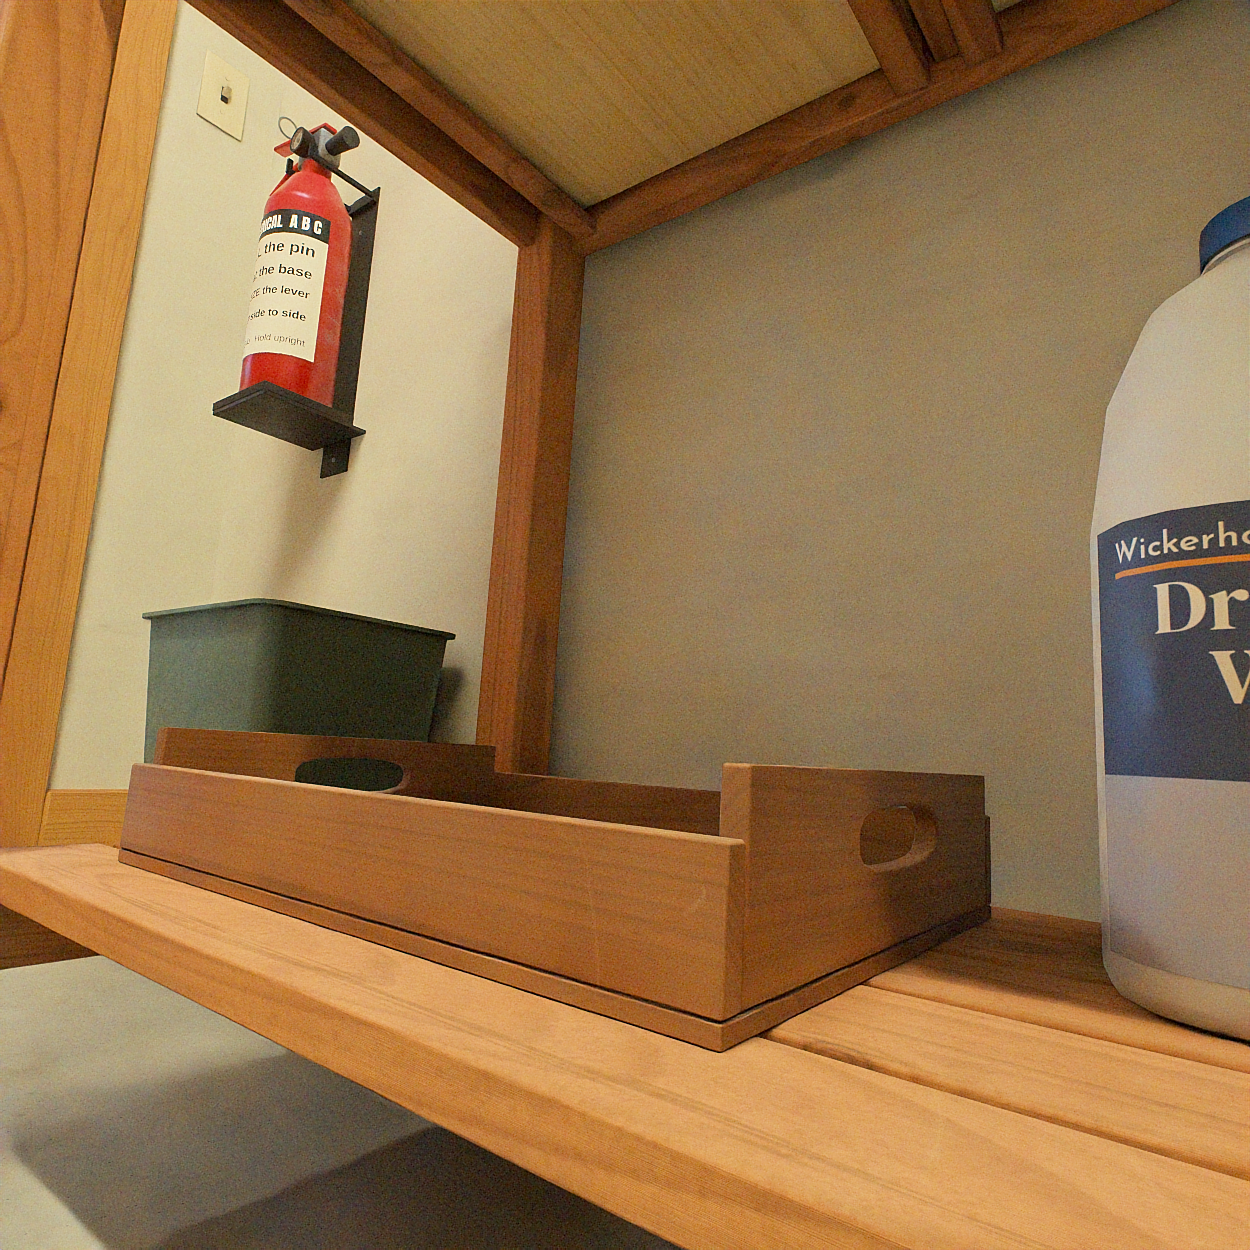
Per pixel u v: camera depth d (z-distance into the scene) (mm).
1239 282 271
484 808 262
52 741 1039
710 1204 144
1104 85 545
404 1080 196
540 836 241
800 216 679
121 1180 411
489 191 727
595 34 567
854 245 643
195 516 1211
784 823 227
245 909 322
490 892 250
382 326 1050
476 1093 181
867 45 563
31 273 426
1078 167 547
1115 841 264
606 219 752
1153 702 253
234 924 297
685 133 652
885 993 257
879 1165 146
